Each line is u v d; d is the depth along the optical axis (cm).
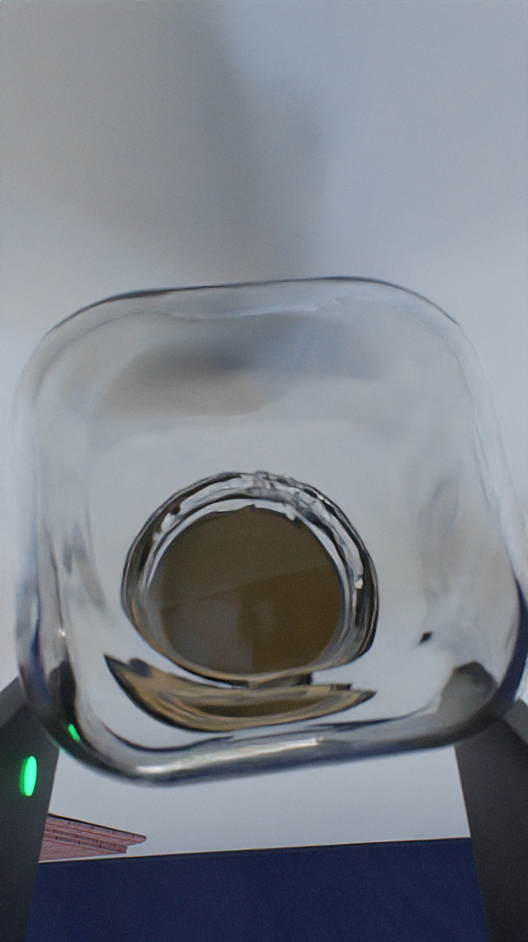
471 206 13.3
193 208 13.2
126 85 11.4
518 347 16.4
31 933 84.1
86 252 14.0
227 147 12.3
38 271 14.3
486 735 9.7
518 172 12.8
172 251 14.0
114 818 64.2
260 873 81.5
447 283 14.8
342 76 11.3
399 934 75.1
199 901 81.5
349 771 51.0
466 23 10.7
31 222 13.4
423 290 14.9
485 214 13.5
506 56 11.1
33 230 13.6
